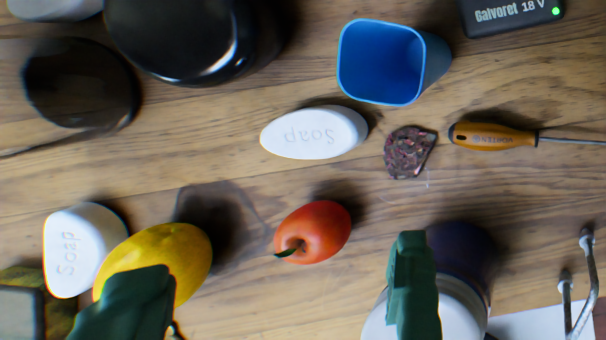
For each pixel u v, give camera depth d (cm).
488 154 36.7
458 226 36.2
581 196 38.3
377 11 33.5
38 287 33.0
